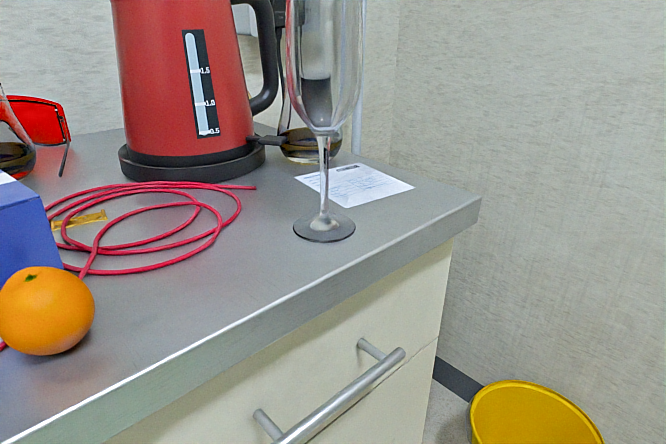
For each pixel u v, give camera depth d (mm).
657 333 860
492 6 899
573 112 848
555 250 961
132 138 489
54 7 600
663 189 778
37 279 236
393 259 385
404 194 468
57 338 236
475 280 1148
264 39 563
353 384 387
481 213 1072
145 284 318
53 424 216
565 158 886
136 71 452
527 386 1061
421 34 1041
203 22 445
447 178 1114
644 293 855
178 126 467
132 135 487
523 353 1108
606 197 852
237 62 495
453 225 443
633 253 847
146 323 279
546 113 886
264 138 513
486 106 976
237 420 352
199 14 440
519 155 955
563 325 1003
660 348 864
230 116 492
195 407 315
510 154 970
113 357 252
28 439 210
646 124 767
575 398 1038
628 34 747
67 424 221
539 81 877
